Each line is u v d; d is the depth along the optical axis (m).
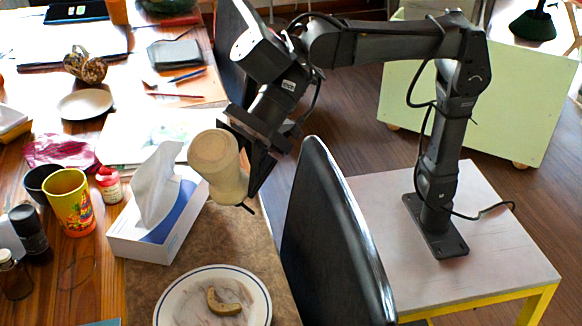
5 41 1.721
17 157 1.253
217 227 1.086
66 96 1.439
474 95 0.839
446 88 0.864
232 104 0.781
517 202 2.268
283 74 0.767
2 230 0.993
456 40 0.780
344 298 0.795
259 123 0.748
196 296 0.942
